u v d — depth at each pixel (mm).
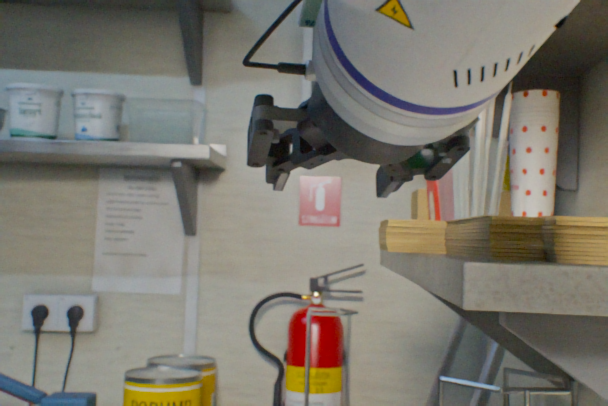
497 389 630
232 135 2029
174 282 2015
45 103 1833
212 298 2012
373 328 1999
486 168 1063
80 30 2049
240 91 2033
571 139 1286
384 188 592
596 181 1198
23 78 2047
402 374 1993
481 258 600
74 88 2043
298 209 2017
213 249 2017
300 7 506
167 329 2011
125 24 2047
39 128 1828
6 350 2018
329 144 515
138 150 1760
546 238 559
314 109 484
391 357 1995
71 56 2047
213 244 2018
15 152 1768
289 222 2016
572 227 544
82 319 1975
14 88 1826
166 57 2041
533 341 572
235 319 2008
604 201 1161
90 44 2047
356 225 2012
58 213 2030
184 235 2021
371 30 359
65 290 2021
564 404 1333
